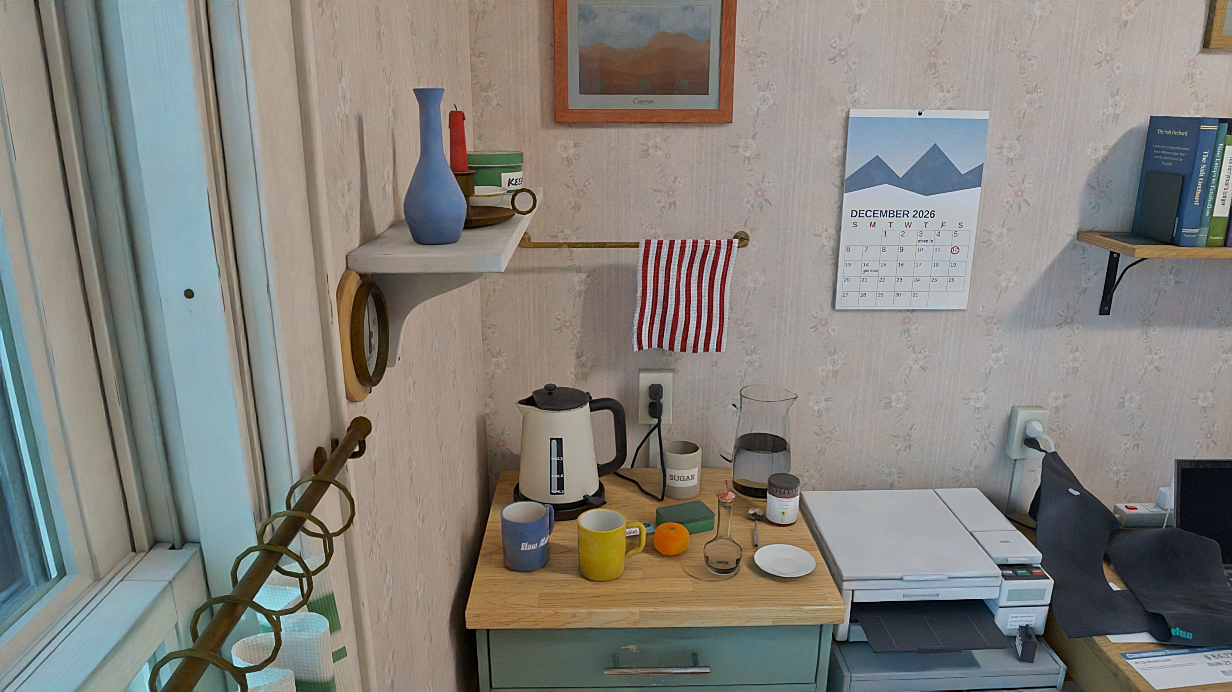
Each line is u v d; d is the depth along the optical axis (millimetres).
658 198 1636
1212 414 1801
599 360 1732
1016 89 1587
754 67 1566
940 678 1407
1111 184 1645
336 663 608
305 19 583
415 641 1063
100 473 542
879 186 1628
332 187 738
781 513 1520
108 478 551
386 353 842
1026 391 1774
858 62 1567
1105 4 1542
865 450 1807
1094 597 1484
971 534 1567
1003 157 1625
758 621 1292
